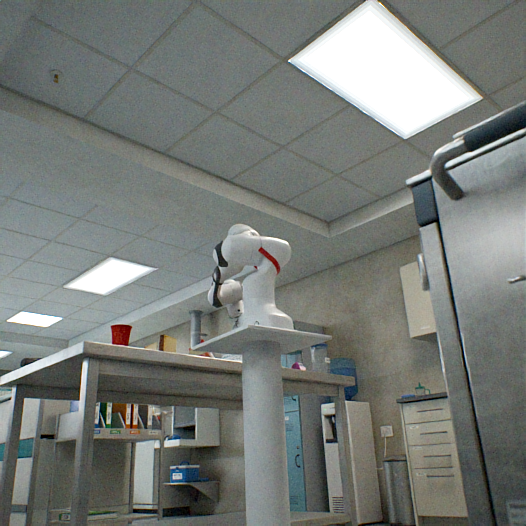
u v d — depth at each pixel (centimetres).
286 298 591.3
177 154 373.3
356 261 529.4
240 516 243.8
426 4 260.5
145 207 412.9
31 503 346.6
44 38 270.5
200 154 374.5
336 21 267.2
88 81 301.1
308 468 466.6
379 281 503.1
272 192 429.8
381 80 310.0
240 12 260.3
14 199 422.6
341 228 473.7
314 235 475.7
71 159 346.8
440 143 374.0
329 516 223.8
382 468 455.7
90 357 171.3
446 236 96.6
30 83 300.7
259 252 185.0
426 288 96.9
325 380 241.3
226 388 248.3
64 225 470.1
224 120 339.5
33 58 283.0
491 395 84.2
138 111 327.6
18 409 210.7
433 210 99.9
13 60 283.7
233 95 317.4
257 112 333.3
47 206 436.1
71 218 458.1
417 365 453.6
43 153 339.1
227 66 294.5
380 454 460.2
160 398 257.2
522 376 81.4
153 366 187.3
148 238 502.4
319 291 557.0
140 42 275.6
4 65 286.9
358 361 499.8
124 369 179.2
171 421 667.1
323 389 245.7
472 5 262.2
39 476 355.1
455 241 95.0
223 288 251.4
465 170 96.8
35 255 529.6
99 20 261.3
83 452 160.5
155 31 269.2
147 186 383.1
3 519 195.5
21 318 730.8
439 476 354.1
